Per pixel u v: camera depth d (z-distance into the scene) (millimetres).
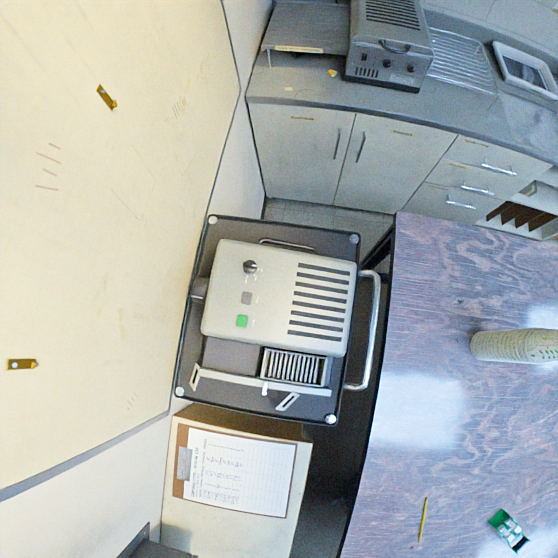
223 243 548
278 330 523
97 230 354
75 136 277
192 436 701
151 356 557
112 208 379
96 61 270
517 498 586
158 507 639
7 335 222
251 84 942
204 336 654
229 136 885
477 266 754
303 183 1495
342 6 897
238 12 701
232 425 740
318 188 1520
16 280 231
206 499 659
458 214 1471
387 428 678
